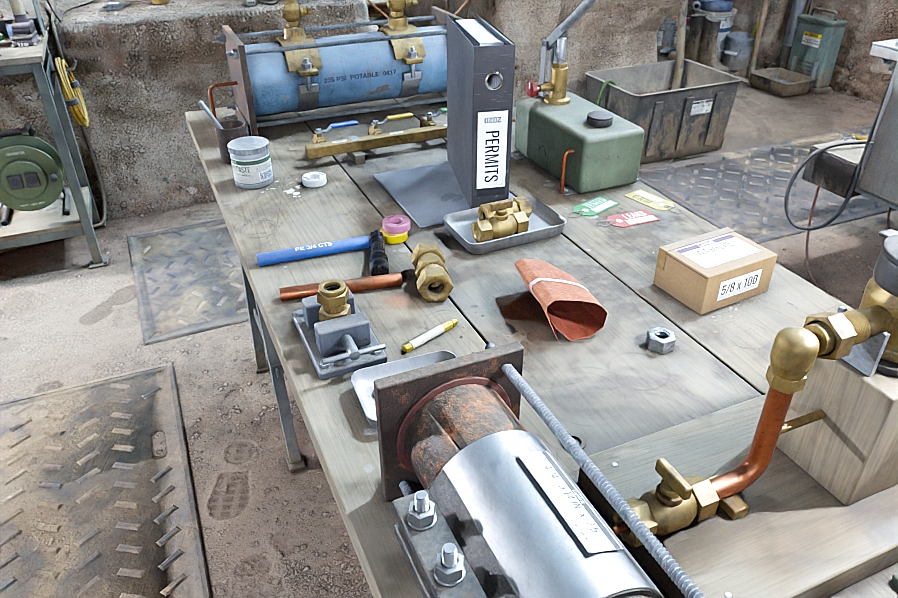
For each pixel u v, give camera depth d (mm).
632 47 4177
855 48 4882
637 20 4072
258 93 1748
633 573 559
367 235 1346
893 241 688
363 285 1167
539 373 993
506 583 569
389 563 733
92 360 2436
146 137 3301
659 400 944
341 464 850
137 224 3307
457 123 1480
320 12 3327
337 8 3353
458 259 1267
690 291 1118
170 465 2016
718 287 1099
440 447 695
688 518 696
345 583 1697
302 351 1039
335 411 929
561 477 637
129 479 1972
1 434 2125
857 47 4871
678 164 3875
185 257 3031
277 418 2185
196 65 3241
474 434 687
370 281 1169
